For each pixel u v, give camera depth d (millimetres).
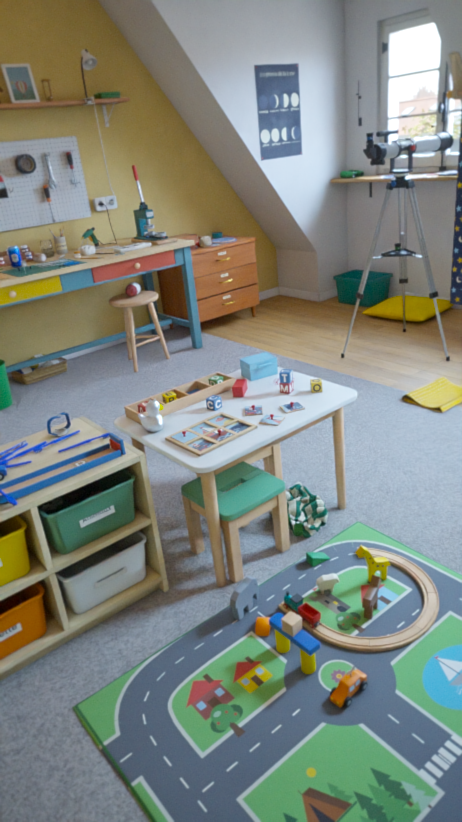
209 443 1861
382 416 3003
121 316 4535
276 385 2245
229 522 1889
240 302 4682
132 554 1875
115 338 4149
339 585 1923
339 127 4728
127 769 1431
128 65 4068
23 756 1498
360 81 4539
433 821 1264
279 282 5423
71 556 1729
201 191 4679
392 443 2743
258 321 4746
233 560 1949
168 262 3934
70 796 1394
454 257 3051
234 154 4418
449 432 2785
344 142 4804
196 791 1367
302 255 5087
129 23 3852
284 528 2075
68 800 1386
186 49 3766
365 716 1495
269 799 1335
